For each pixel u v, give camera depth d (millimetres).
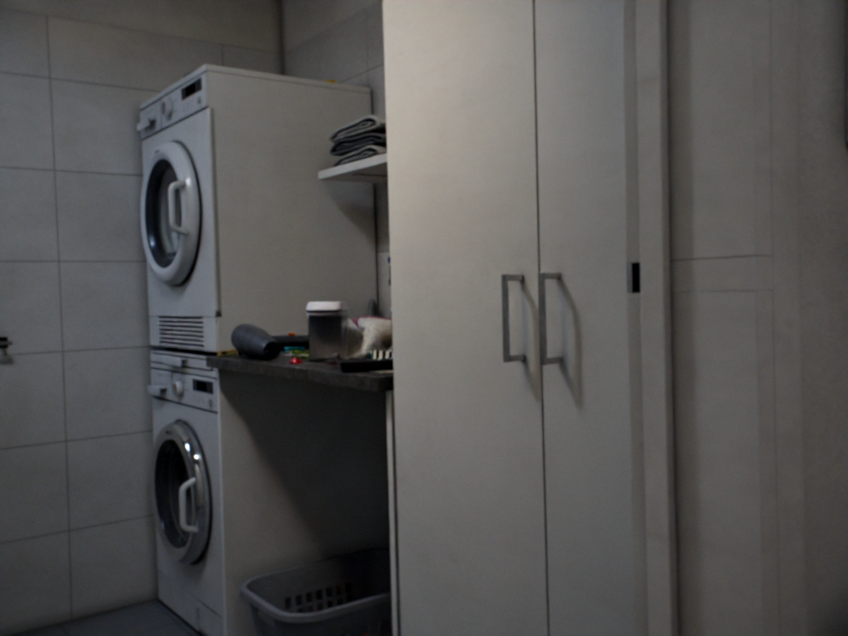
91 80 2887
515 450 1381
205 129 2477
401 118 1606
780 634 770
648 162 819
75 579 2872
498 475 1418
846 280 854
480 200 1427
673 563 823
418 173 1569
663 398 816
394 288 1649
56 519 2835
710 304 783
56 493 2834
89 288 2887
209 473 2561
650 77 814
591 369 1238
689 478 810
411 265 1599
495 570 1435
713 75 772
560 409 1293
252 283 2543
